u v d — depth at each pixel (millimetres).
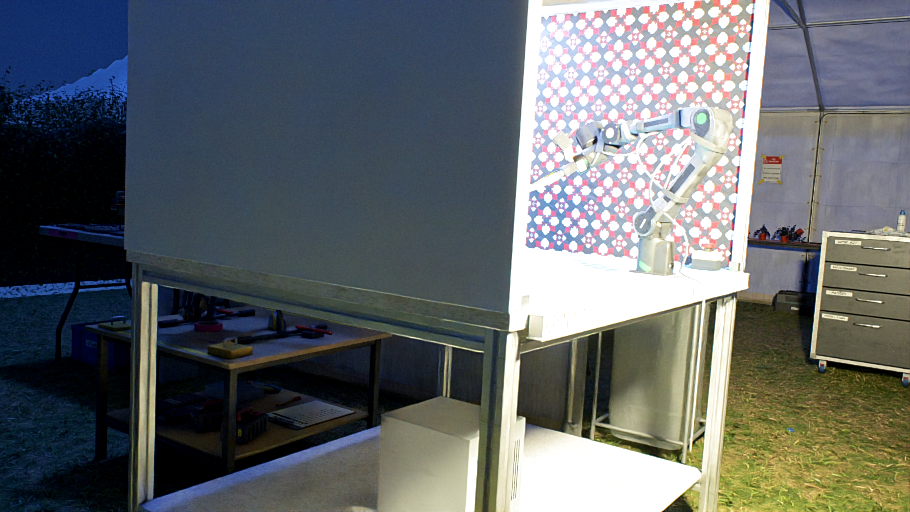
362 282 1369
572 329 1303
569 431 3193
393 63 1304
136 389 1859
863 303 4767
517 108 1160
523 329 1245
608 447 2520
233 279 1600
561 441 2554
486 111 1194
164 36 1703
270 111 1499
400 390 3740
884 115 7693
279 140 1487
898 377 4992
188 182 1671
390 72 1309
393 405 3672
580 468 2308
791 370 5016
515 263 1183
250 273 1565
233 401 2346
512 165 1170
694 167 1735
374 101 1334
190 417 2660
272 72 1491
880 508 2698
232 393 2340
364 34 1342
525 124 1165
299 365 4133
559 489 2132
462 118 1222
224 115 1586
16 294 6151
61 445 2883
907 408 4153
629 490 2155
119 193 2806
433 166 1262
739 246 2248
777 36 7073
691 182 1750
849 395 4375
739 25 2250
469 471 1735
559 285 1609
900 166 7631
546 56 2640
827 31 6813
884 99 7594
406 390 3719
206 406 2650
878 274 4682
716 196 2310
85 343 4116
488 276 1205
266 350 2492
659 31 2396
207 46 1611
